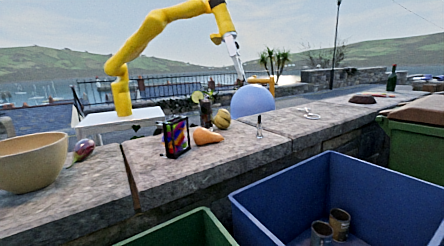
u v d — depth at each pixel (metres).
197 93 0.878
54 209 0.430
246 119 1.102
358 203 0.799
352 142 1.146
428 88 1.845
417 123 0.827
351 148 1.155
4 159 0.423
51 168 0.498
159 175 0.551
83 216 0.437
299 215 0.820
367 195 0.765
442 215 0.594
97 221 0.455
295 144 0.817
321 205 0.908
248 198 0.635
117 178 0.544
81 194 0.479
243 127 0.963
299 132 0.847
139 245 0.462
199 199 0.623
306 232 0.858
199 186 0.591
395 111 0.873
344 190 0.840
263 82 3.126
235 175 0.663
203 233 0.558
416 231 0.653
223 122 0.899
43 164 0.475
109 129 1.067
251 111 1.805
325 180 0.889
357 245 0.786
